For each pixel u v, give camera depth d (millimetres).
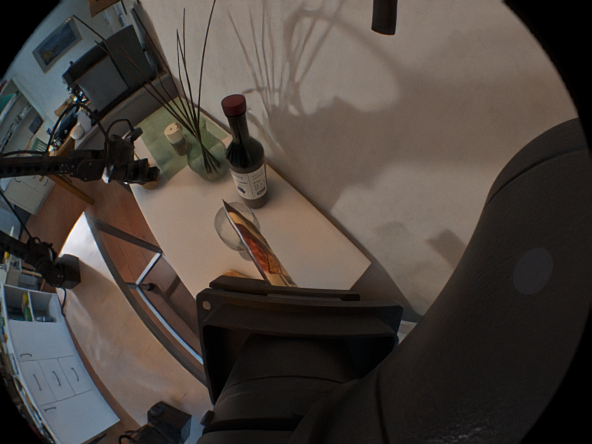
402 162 217
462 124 113
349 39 134
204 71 404
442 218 214
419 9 52
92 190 1407
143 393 286
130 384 290
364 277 602
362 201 353
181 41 332
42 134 833
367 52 135
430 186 202
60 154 741
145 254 1214
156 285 1146
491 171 111
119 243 1233
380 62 135
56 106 914
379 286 550
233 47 260
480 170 124
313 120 294
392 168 239
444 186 182
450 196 182
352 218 425
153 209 486
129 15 297
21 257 147
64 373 517
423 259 302
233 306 80
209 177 519
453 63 75
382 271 472
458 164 146
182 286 1154
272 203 494
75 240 411
